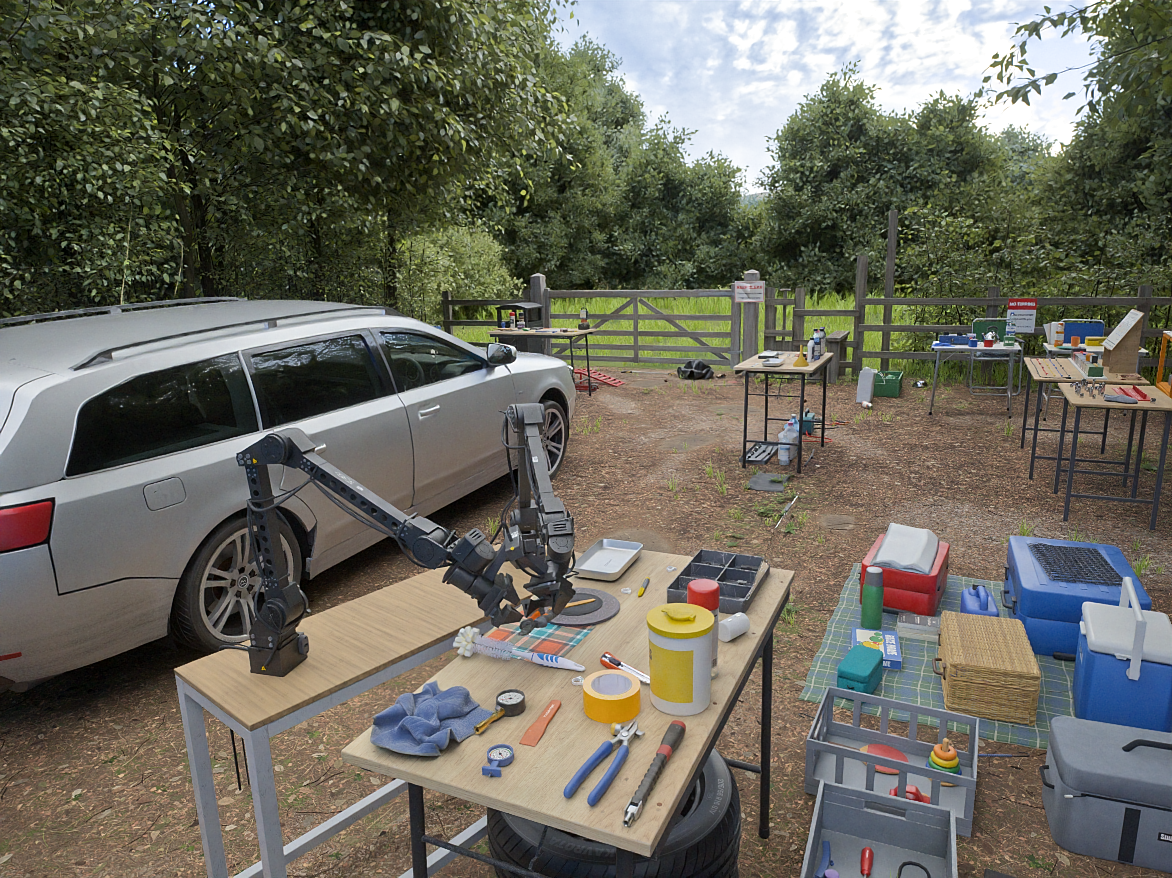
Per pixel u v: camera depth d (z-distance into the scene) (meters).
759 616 1.921
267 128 8.363
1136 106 8.392
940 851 2.216
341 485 1.669
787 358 6.528
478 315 21.024
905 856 2.228
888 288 10.295
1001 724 2.848
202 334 3.559
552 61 24.381
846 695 2.748
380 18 8.895
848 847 2.267
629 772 1.354
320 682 1.787
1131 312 5.891
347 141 8.944
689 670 1.488
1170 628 2.772
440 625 2.050
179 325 3.679
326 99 8.324
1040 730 2.807
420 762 1.396
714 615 1.613
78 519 2.820
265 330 3.790
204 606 3.379
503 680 1.661
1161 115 20.541
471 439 4.970
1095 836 2.207
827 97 24.137
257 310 4.203
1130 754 2.239
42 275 7.223
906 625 3.493
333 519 3.918
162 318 3.849
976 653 2.939
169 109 7.854
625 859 1.321
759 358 6.533
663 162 26.806
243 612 3.501
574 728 1.485
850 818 2.300
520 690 1.620
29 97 5.714
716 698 1.572
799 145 23.922
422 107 8.967
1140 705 2.677
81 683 3.301
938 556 3.840
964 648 2.973
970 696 2.879
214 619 3.337
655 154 27.876
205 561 3.243
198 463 3.227
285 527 3.624
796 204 23.941
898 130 23.777
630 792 1.304
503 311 22.328
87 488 2.863
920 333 10.412
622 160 48.607
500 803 1.298
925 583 3.635
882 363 10.531
